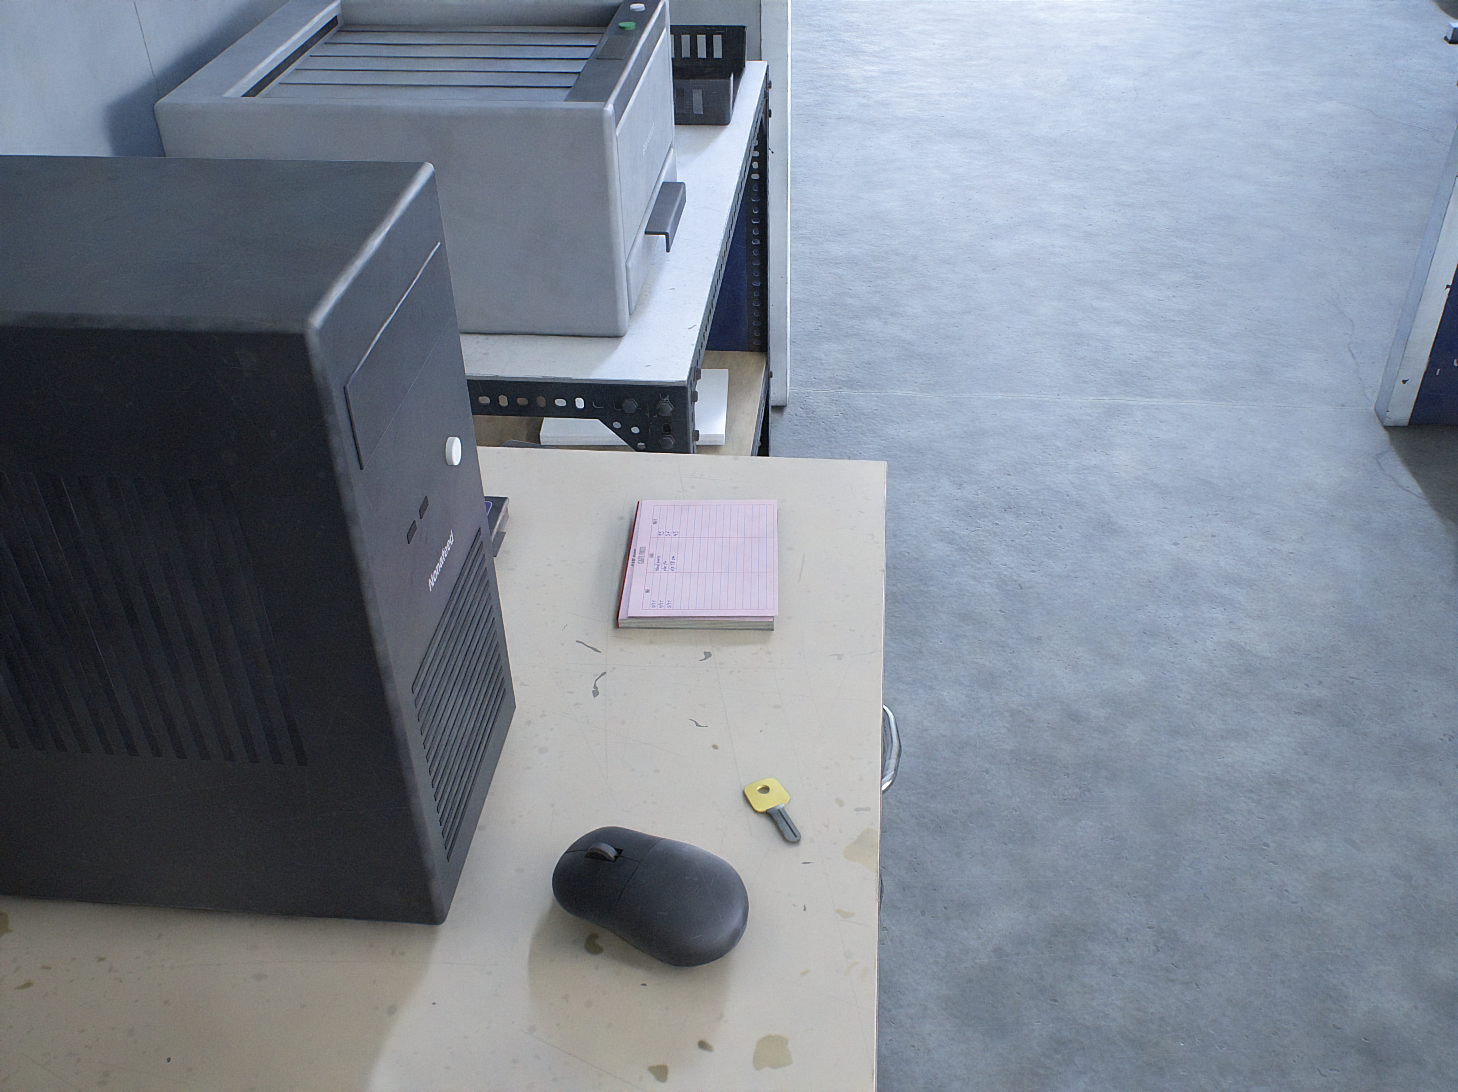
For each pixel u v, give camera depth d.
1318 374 2.720
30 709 0.655
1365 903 1.679
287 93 1.412
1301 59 4.312
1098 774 1.861
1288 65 4.267
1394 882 1.703
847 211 3.419
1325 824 1.781
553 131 1.278
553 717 0.866
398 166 0.646
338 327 0.542
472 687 0.754
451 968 0.715
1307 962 1.611
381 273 0.587
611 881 0.716
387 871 0.700
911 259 3.186
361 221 0.595
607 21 1.579
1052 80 4.196
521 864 0.770
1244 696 1.979
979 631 2.107
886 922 1.670
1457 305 2.415
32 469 0.570
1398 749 1.887
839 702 0.872
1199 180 3.535
